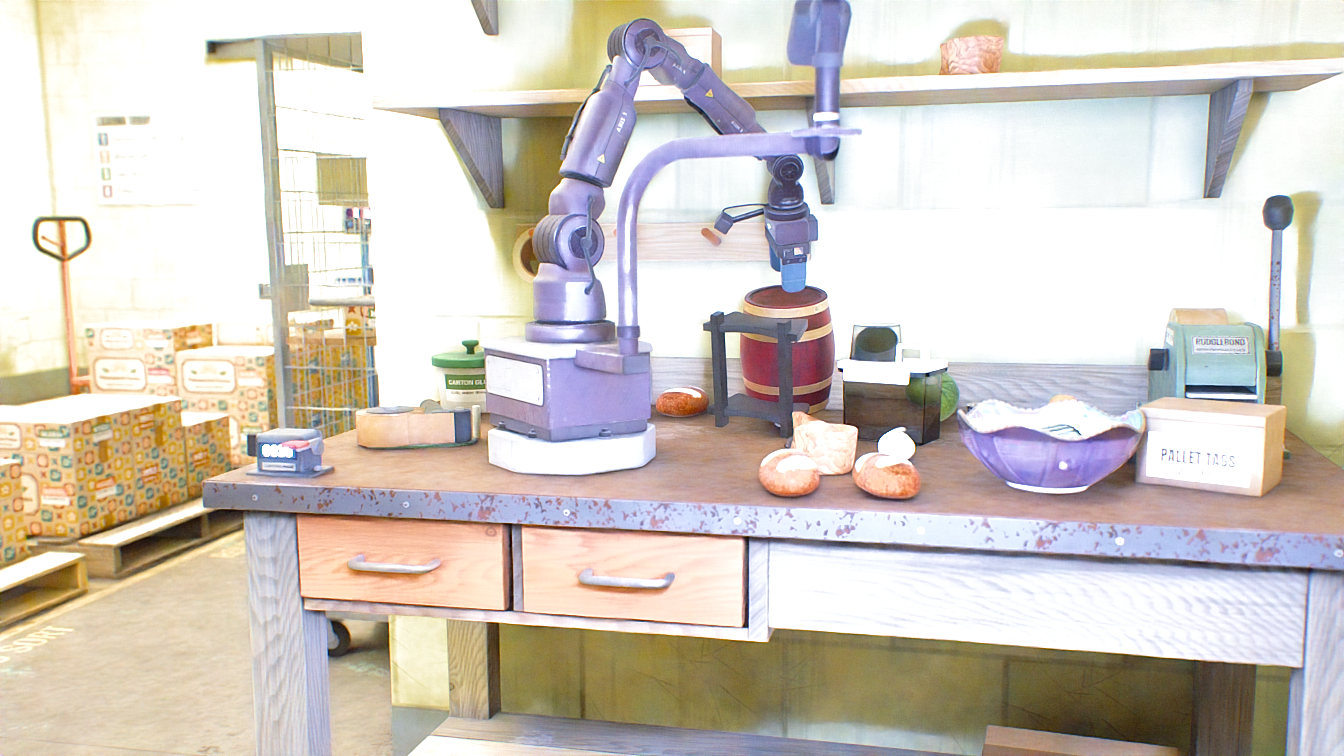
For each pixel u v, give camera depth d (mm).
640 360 1608
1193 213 2116
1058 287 2185
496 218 2421
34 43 8482
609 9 2307
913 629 1556
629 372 1601
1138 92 2022
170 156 8397
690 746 2321
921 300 2246
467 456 1871
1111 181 2139
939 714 2349
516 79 2370
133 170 8480
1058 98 2103
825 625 1583
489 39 2372
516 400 1771
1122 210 2142
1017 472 1570
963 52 1949
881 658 2361
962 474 1707
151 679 3376
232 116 8256
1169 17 2082
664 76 1823
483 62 2381
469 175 2422
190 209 8432
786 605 1592
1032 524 1453
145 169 8457
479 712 2456
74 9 8421
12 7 8292
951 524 1476
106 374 5672
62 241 6139
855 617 1572
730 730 2457
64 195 8652
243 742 2960
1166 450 1617
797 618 1591
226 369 5520
